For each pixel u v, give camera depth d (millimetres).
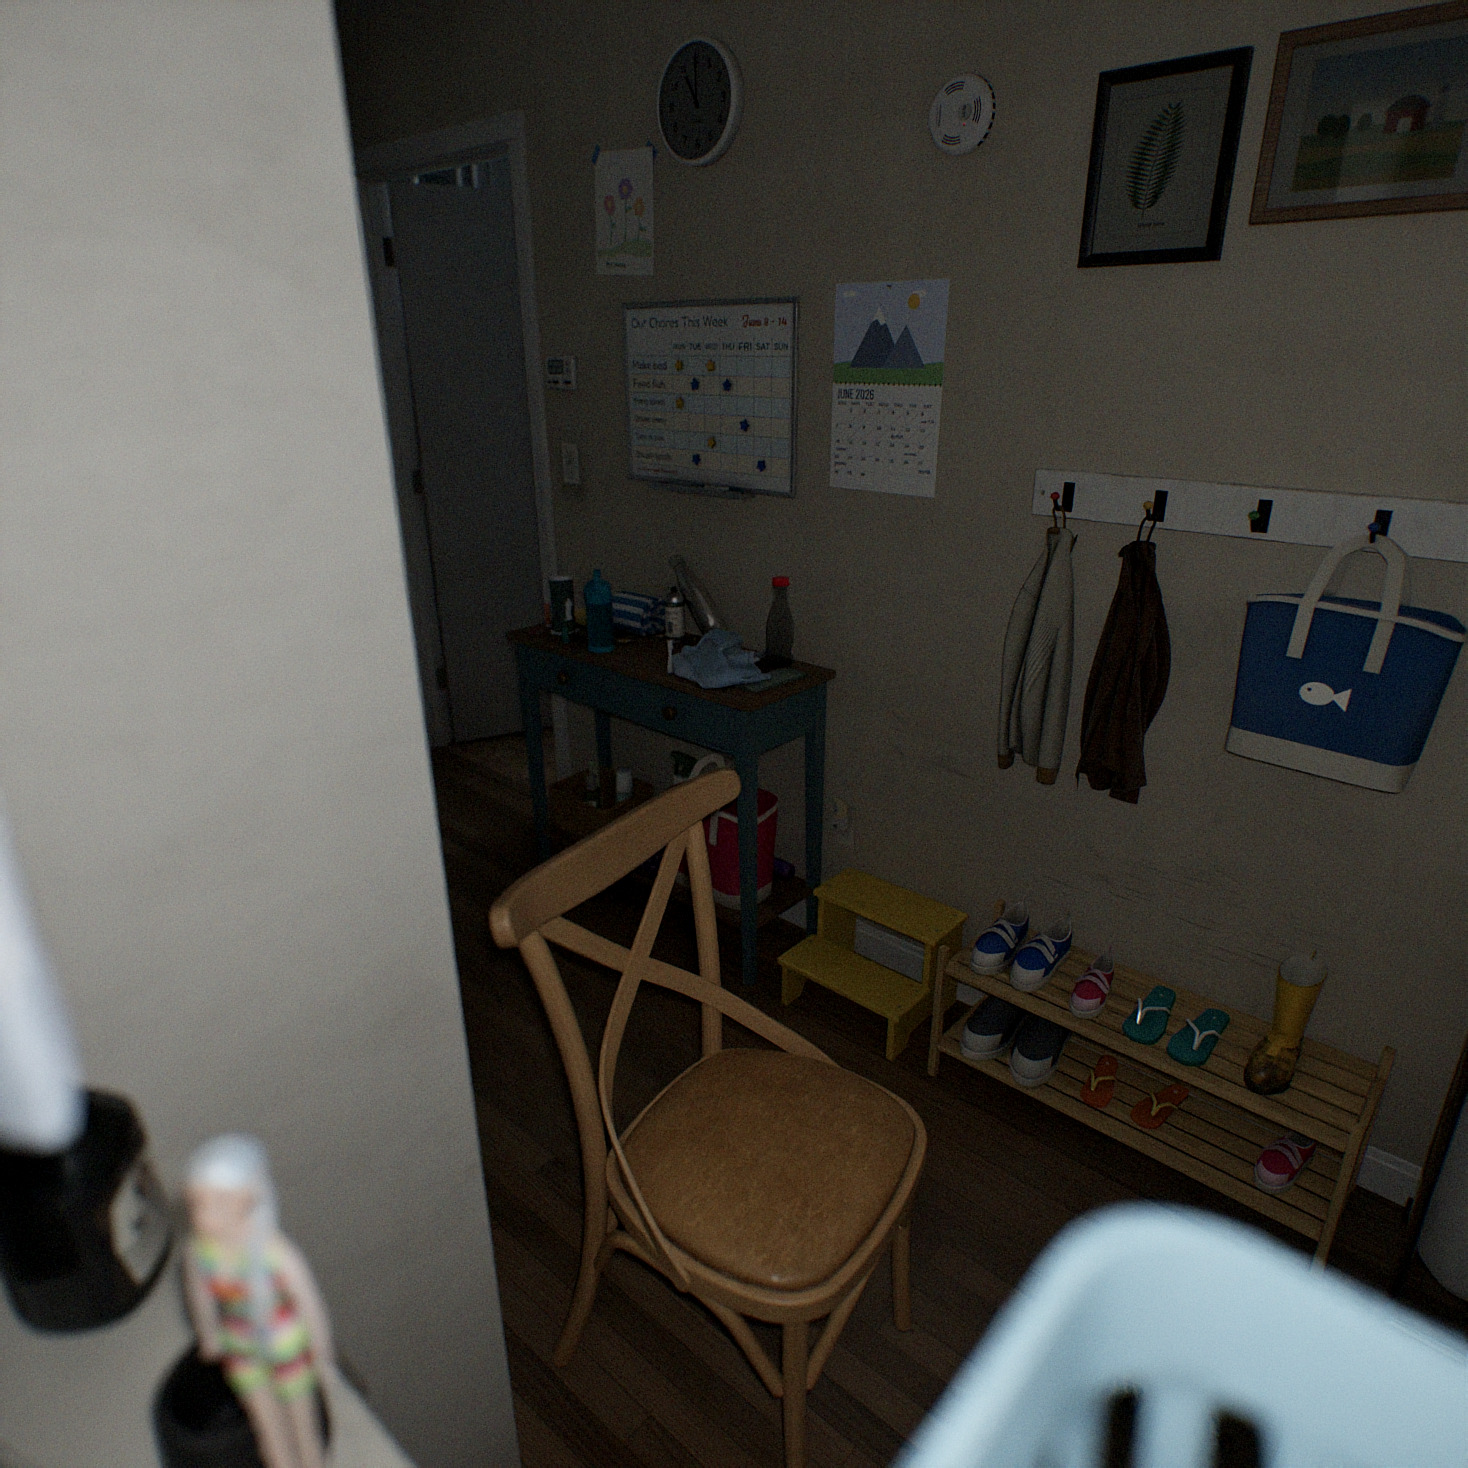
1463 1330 1624
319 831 856
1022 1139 2017
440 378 3531
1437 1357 279
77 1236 631
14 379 621
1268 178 1545
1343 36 1437
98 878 730
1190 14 1568
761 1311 1203
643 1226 1295
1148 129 1641
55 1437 602
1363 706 1541
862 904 2375
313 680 818
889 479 2171
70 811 705
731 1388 1538
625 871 1414
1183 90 1592
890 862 2483
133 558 696
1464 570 1533
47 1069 314
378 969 937
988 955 2057
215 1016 825
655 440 2606
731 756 2490
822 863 2645
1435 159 1411
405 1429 1118
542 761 2878
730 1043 2297
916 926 2285
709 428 2469
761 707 2215
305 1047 898
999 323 1913
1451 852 1652
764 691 2256
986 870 2294
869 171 2004
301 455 766
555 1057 2253
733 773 1546
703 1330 1629
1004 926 2094
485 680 3978
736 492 2405
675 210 2361
